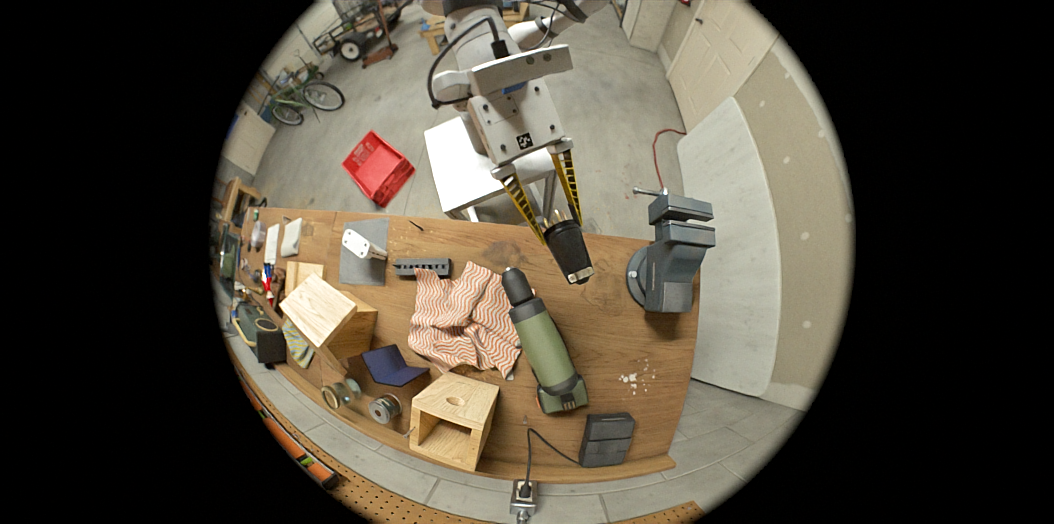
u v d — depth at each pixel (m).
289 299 0.353
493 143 0.243
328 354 0.340
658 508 0.222
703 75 1.273
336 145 1.802
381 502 0.175
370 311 0.530
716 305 1.122
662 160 1.659
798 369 0.424
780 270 0.698
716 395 0.824
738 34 0.669
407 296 0.576
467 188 0.821
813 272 0.481
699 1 0.868
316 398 0.432
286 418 0.251
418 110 1.827
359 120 1.860
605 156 1.664
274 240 0.623
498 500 0.307
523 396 0.516
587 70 1.908
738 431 0.428
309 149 1.836
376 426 0.462
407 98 1.882
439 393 0.396
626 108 1.784
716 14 0.770
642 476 0.376
